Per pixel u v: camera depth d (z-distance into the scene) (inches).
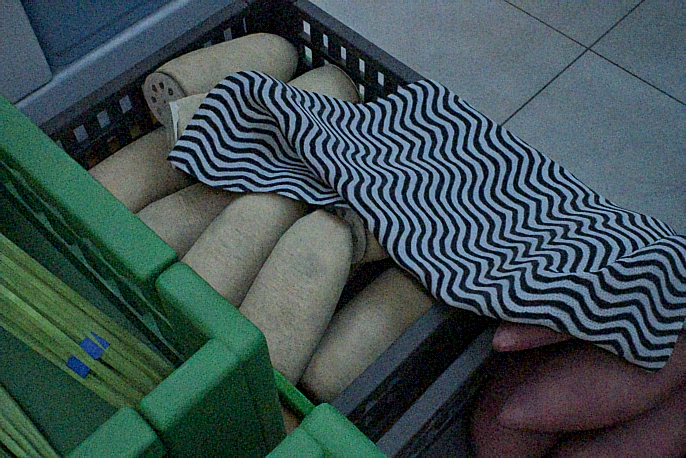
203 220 24.29
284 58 27.65
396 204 21.91
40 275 11.33
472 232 22.31
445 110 24.67
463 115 24.50
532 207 22.55
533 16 59.01
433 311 20.91
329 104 24.74
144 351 11.39
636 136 52.50
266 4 28.41
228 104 23.48
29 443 11.15
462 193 23.04
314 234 21.11
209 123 23.35
